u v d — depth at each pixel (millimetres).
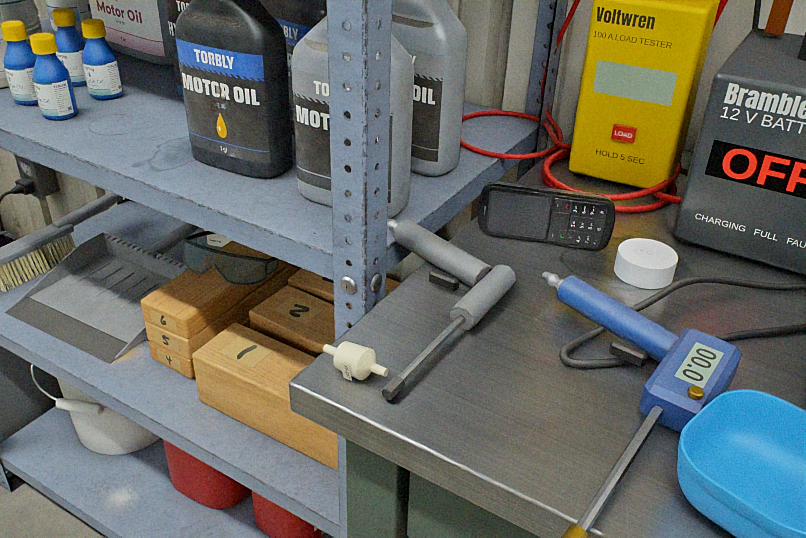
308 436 985
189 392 1106
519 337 611
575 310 626
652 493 482
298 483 972
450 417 533
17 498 1514
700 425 486
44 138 900
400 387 544
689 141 923
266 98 776
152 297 1106
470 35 1015
